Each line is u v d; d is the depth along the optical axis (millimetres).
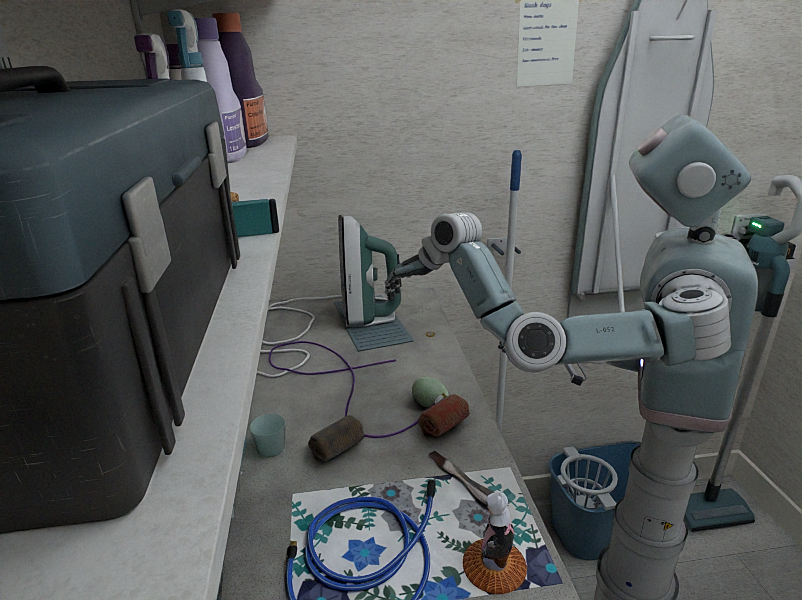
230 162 1057
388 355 1263
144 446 280
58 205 206
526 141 1459
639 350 731
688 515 1896
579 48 1376
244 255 598
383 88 1349
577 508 1687
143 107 329
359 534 807
